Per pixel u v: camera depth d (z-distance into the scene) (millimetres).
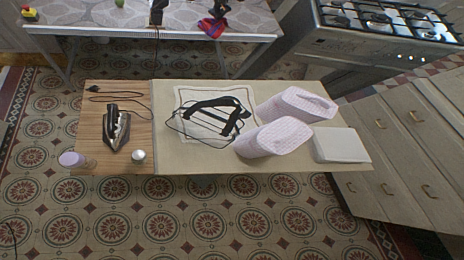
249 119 719
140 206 1289
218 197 1343
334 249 1222
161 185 1363
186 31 988
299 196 1374
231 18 1060
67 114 1609
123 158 631
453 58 2236
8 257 1119
